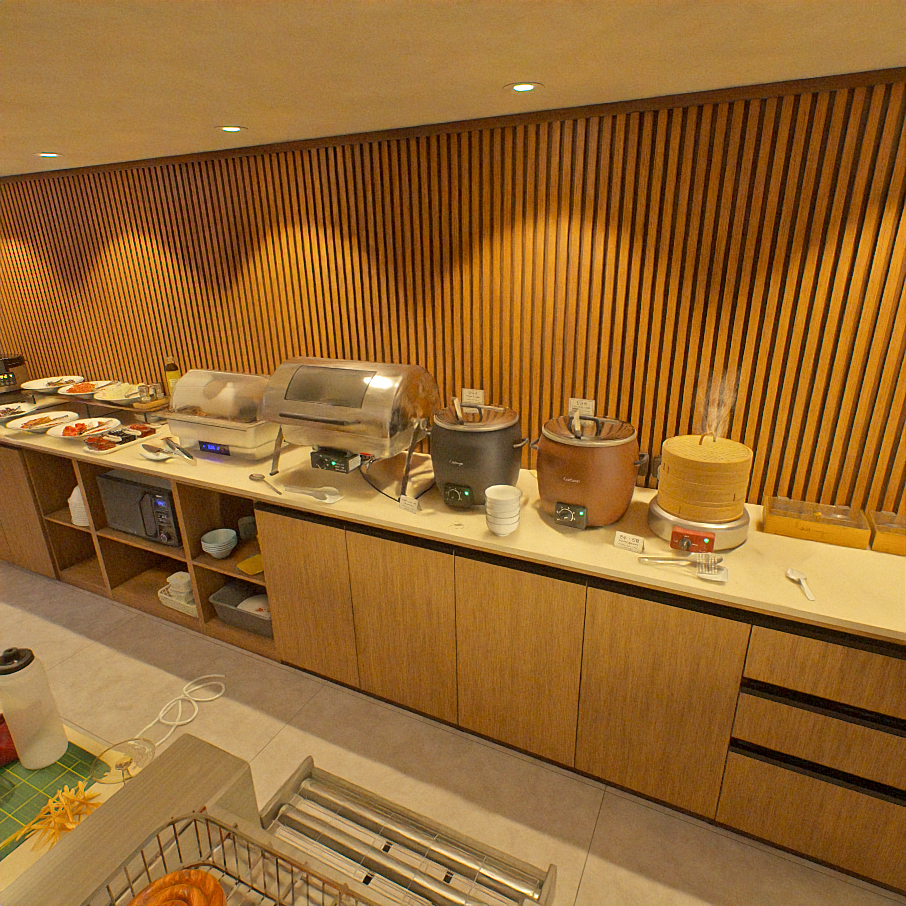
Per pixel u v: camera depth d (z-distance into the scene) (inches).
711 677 65.11
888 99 61.66
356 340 101.36
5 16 42.44
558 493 72.93
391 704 92.44
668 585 62.80
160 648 106.95
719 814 70.51
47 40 47.40
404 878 22.85
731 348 75.47
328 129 85.44
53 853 20.18
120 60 52.72
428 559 78.13
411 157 86.36
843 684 58.82
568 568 68.20
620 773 75.27
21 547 130.74
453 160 83.74
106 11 41.93
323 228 97.08
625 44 51.28
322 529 85.40
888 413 70.61
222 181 103.60
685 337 77.55
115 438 106.71
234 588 112.76
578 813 74.40
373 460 82.52
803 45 52.55
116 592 119.80
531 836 71.64
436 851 23.68
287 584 93.08
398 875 22.96
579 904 64.17
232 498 110.90
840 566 64.80
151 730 88.69
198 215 108.18
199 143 94.46
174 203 110.44
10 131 82.18
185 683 98.17
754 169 68.78
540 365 88.04
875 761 59.90
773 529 71.74
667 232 74.45
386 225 91.73
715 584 61.91
